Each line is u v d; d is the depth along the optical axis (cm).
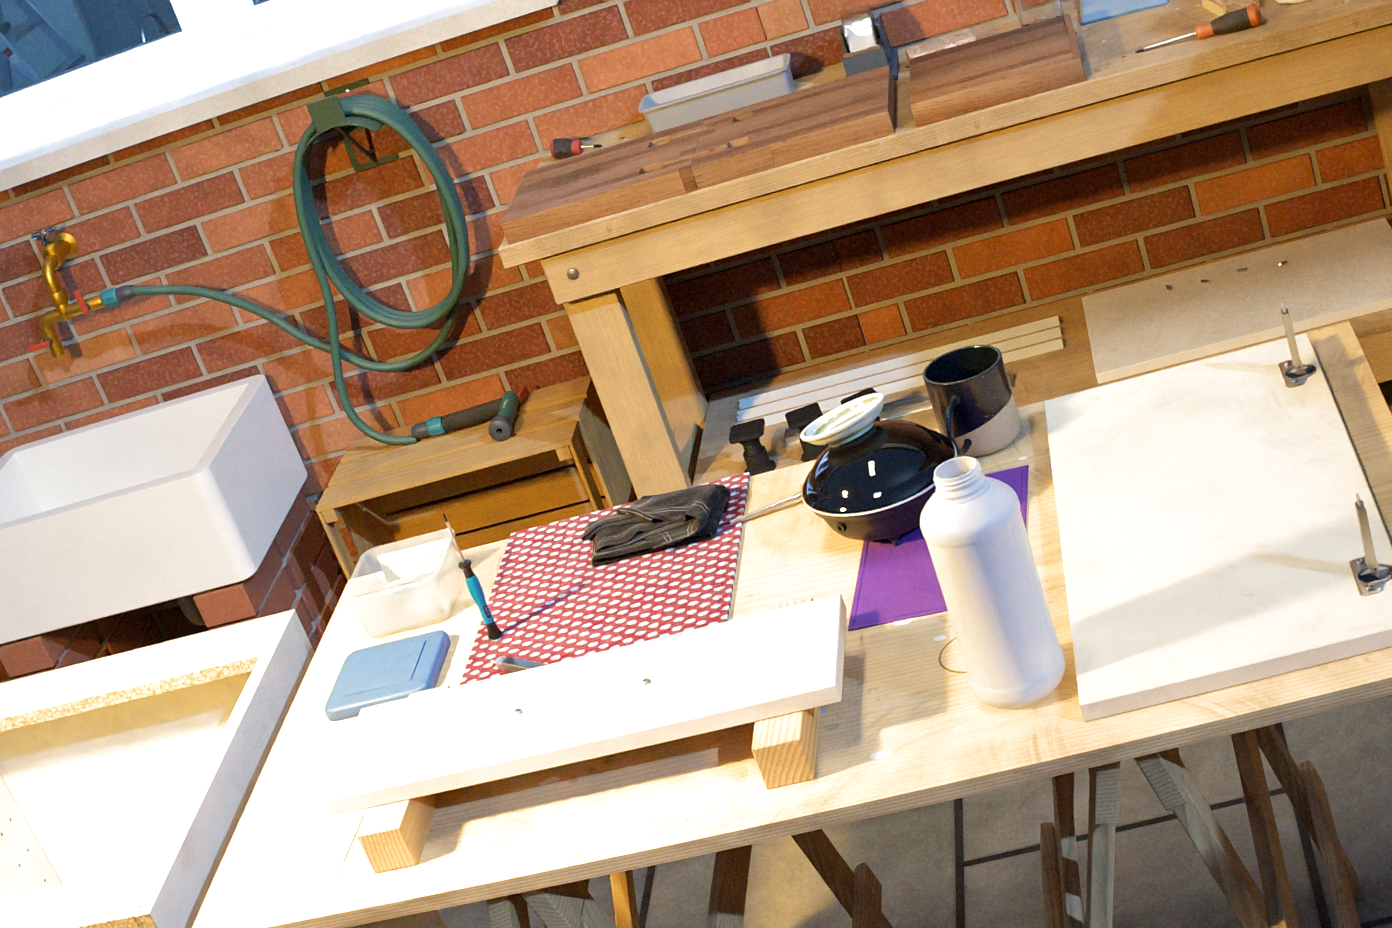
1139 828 280.7
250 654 245.7
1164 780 178.9
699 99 363.7
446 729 201.6
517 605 233.5
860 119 326.3
